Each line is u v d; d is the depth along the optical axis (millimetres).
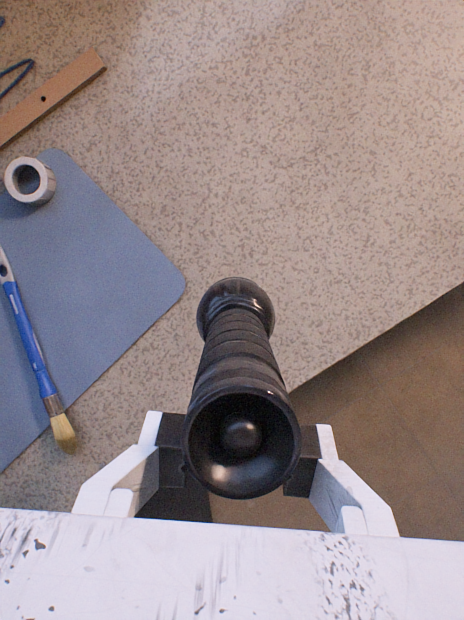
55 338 569
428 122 523
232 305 270
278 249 547
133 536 101
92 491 119
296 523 1408
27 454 592
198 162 541
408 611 92
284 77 525
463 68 515
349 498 127
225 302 273
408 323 1324
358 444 1371
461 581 98
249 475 130
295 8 517
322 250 545
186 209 547
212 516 1419
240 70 527
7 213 554
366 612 91
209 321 271
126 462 129
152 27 526
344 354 558
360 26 516
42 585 91
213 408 126
